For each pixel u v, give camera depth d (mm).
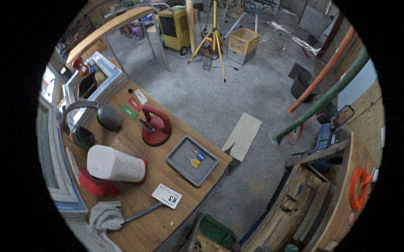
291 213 763
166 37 1741
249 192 1095
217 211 1028
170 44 1842
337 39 1372
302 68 1843
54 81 650
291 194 832
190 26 1446
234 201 1064
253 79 1672
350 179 325
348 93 1234
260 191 1094
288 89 1614
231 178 1156
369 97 662
